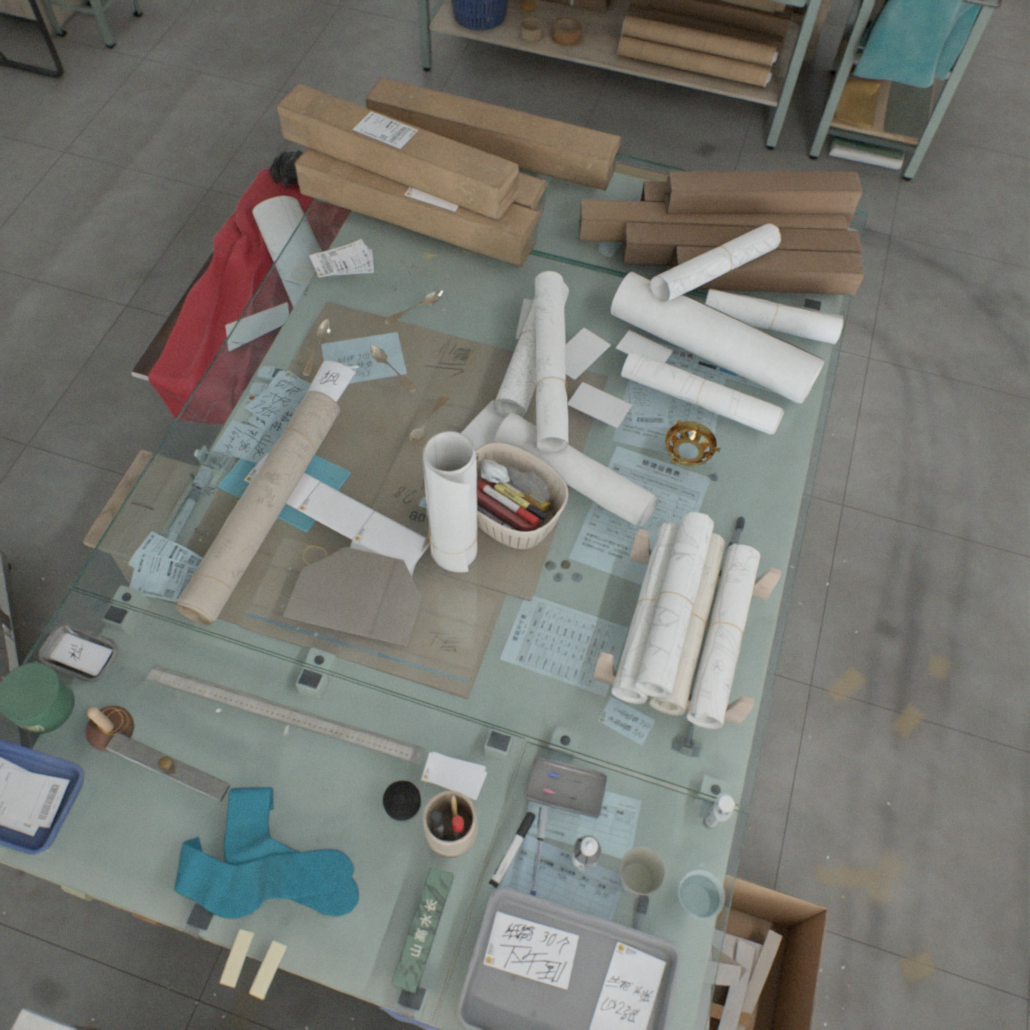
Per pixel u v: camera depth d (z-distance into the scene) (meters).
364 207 2.335
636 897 1.629
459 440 1.632
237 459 2.058
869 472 2.981
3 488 2.889
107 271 3.343
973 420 3.091
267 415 2.101
